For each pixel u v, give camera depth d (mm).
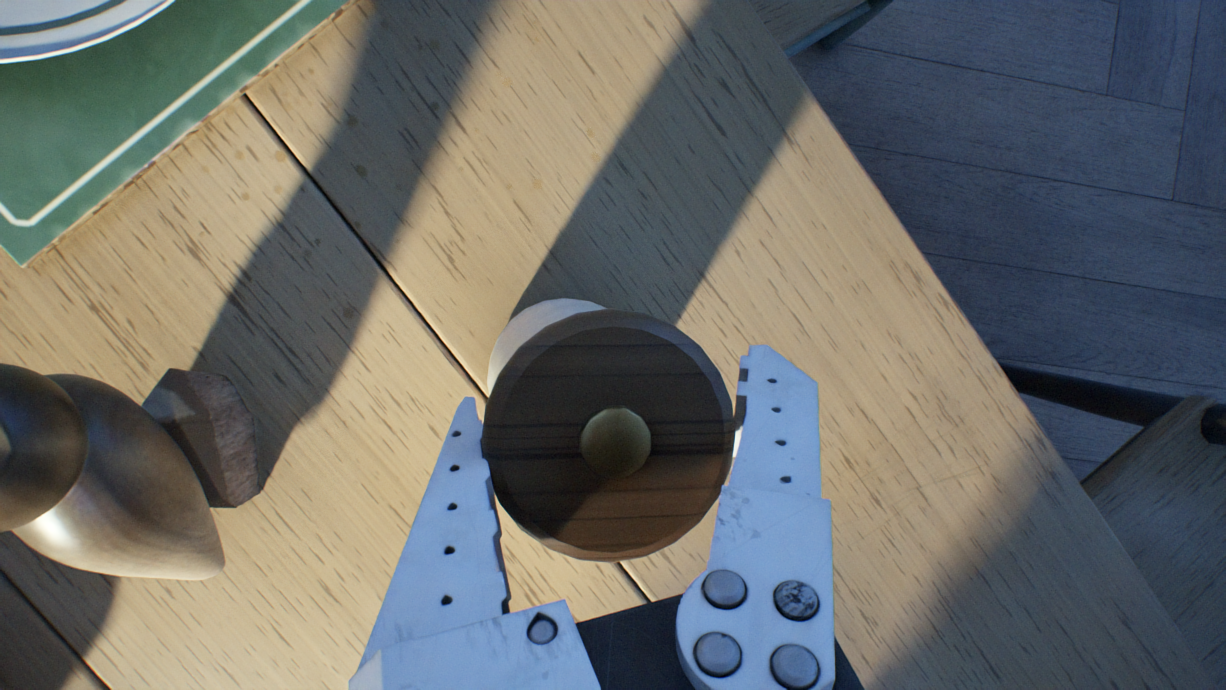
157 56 265
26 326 270
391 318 286
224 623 284
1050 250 1133
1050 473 325
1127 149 1142
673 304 300
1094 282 1146
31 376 170
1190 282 1167
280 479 284
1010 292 1128
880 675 319
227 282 278
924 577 320
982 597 324
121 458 191
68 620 277
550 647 103
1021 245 1127
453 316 289
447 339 289
